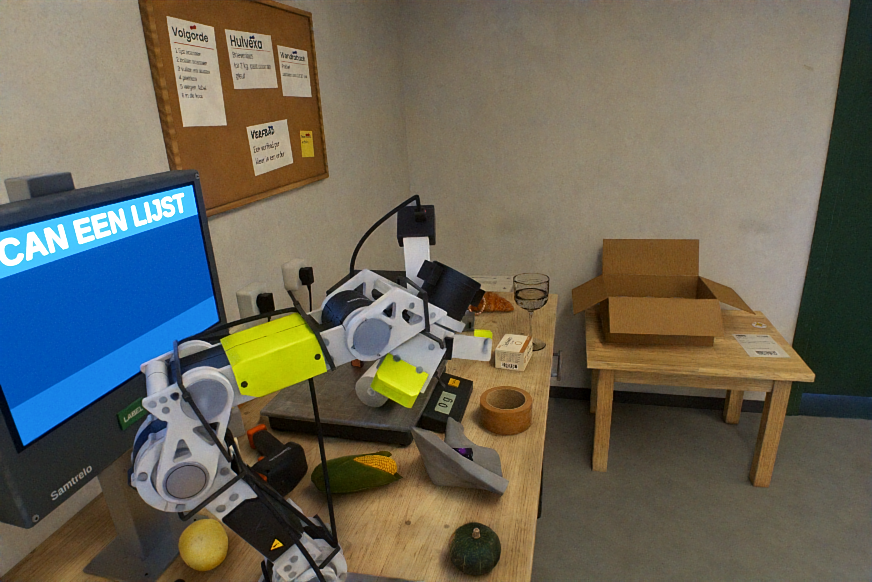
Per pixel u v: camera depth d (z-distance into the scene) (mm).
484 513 818
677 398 2633
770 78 2076
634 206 2380
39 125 771
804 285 2298
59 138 804
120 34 906
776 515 1917
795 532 1833
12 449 499
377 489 883
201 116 1105
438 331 522
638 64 2182
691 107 2186
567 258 2539
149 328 671
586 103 2285
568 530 1926
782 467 2166
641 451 2334
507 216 2542
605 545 1847
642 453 2321
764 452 2011
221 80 1163
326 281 1753
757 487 2066
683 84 2164
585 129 2322
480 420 1058
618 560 1781
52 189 594
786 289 2333
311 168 1592
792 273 2304
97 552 770
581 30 2192
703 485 2101
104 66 878
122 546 753
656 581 1689
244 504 473
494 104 2382
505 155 2447
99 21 861
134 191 640
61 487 553
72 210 556
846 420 2440
